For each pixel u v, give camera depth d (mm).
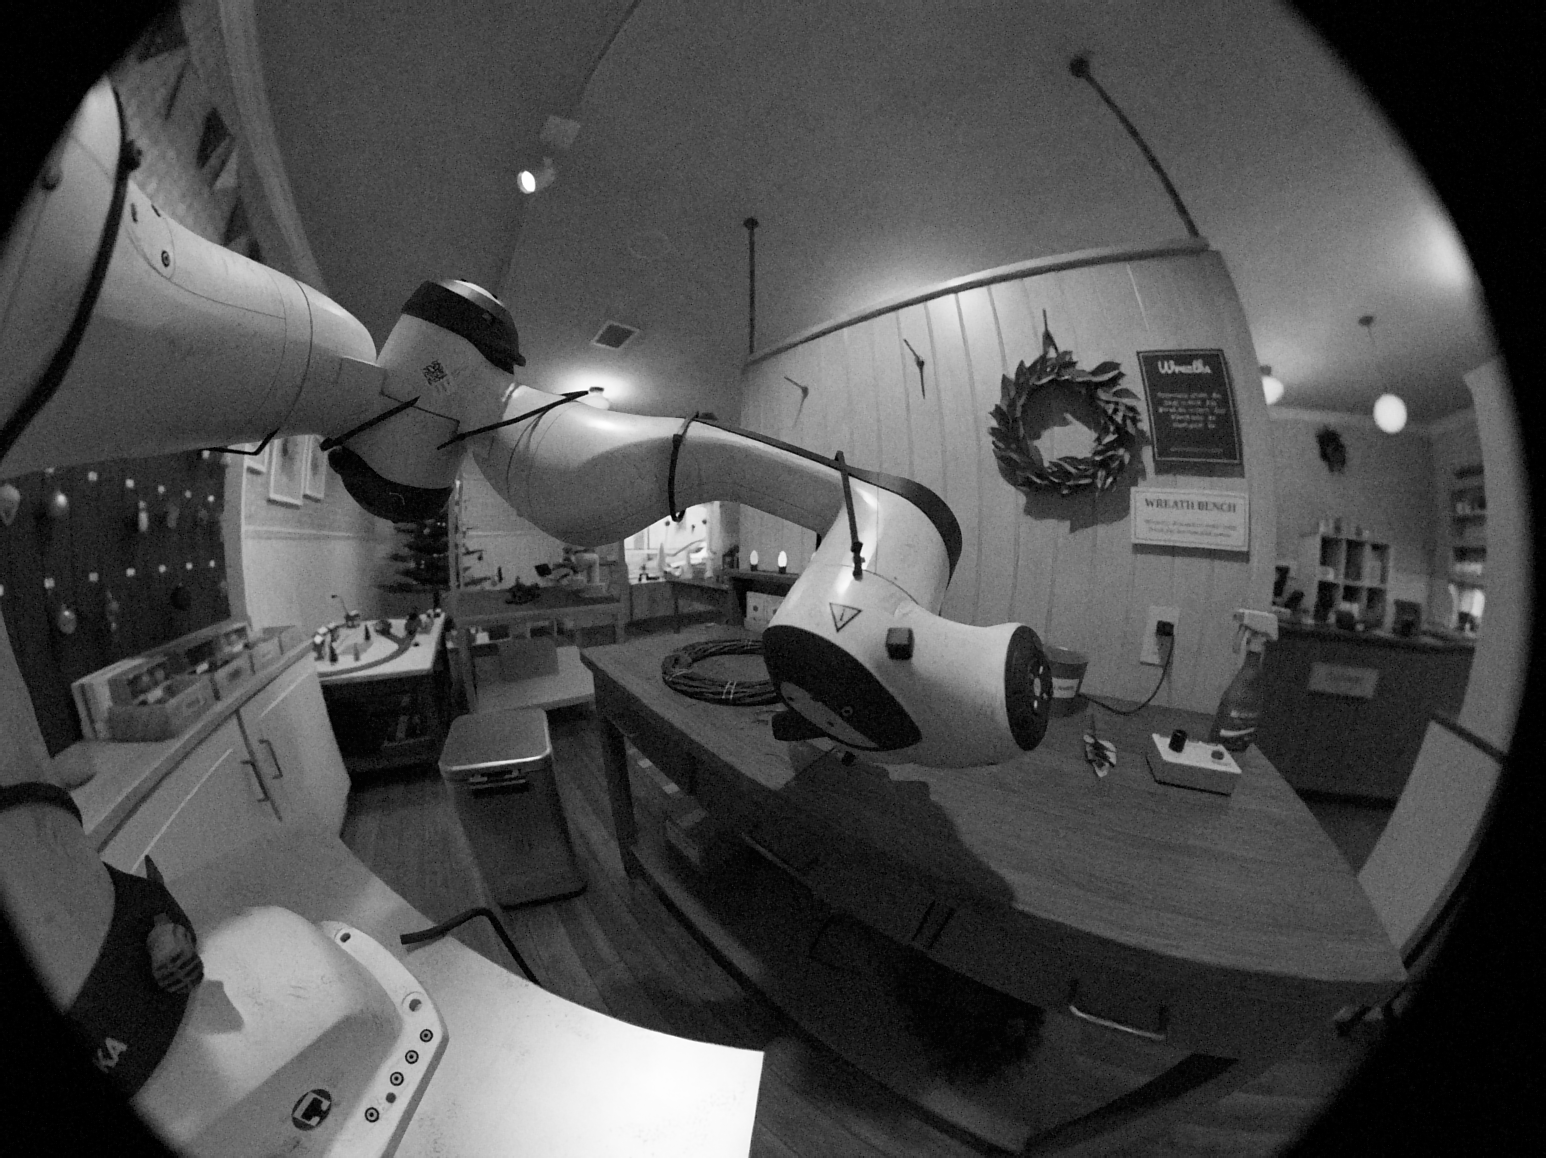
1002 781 320
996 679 135
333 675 902
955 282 603
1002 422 584
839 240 1211
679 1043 88
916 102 437
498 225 942
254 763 353
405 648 1360
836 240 1214
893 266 1328
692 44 323
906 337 752
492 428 208
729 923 663
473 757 707
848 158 736
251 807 280
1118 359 387
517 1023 80
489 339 197
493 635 2688
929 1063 231
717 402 3559
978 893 184
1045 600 579
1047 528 568
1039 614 589
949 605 752
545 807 775
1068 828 215
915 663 154
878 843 267
